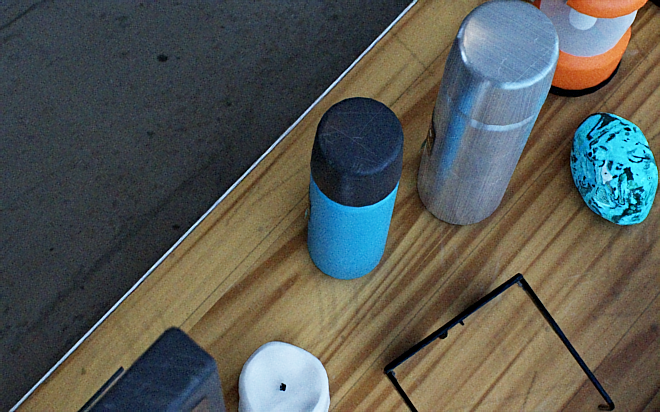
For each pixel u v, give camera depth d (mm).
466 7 1229
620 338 1115
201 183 1976
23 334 1884
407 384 1096
